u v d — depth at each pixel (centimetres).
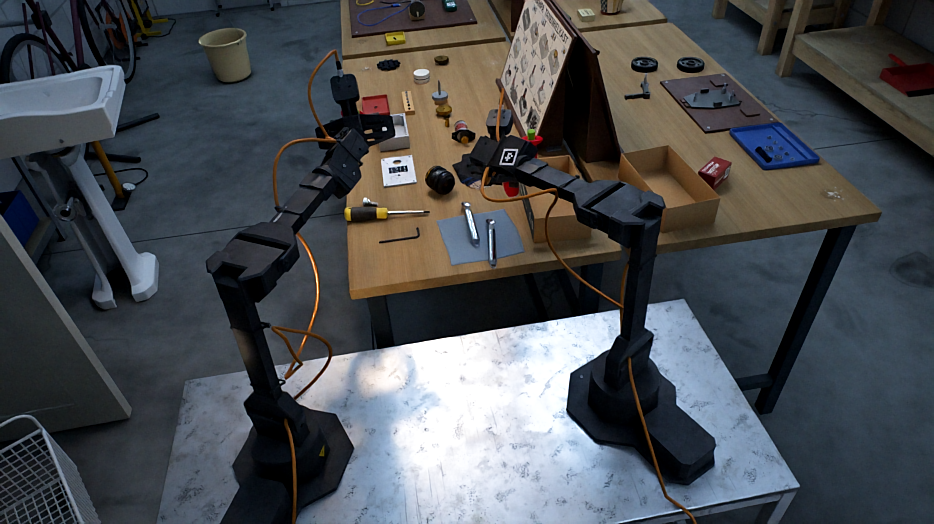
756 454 111.6
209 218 291.3
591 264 142.3
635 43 220.0
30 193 315.2
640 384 114.2
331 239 275.0
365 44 231.5
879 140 312.0
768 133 170.5
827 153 305.6
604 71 204.7
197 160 330.7
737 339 221.1
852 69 315.1
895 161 297.7
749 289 239.1
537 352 131.7
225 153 334.6
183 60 431.0
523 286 246.7
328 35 451.2
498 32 233.6
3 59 262.9
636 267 97.4
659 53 212.9
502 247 140.8
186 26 479.7
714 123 175.1
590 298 149.6
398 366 130.8
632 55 212.8
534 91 171.2
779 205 147.2
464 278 136.1
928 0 328.8
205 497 110.8
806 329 171.8
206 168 324.3
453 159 169.4
